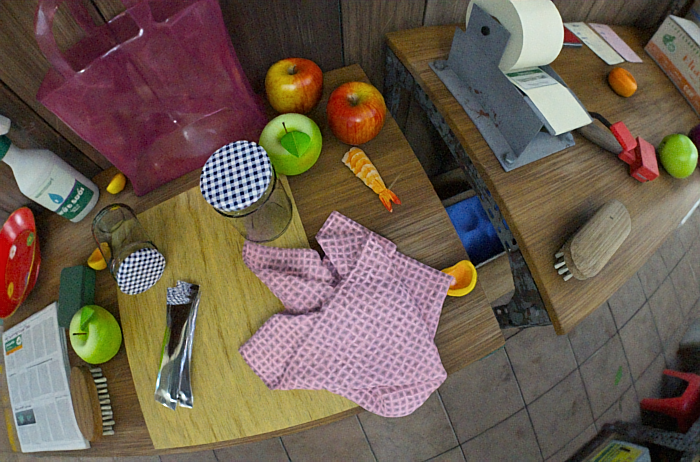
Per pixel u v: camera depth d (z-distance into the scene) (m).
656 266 1.007
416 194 0.374
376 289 0.308
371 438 0.874
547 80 0.291
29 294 0.337
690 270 0.968
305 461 0.845
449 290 0.313
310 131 0.339
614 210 0.253
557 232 0.296
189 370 0.290
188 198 0.385
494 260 0.927
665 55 0.404
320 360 0.289
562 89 0.281
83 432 0.225
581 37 0.447
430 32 0.426
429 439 0.860
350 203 0.373
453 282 0.323
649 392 0.786
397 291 0.308
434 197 0.371
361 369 0.280
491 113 0.343
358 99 0.365
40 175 0.271
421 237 0.354
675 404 0.590
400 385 0.279
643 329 0.906
